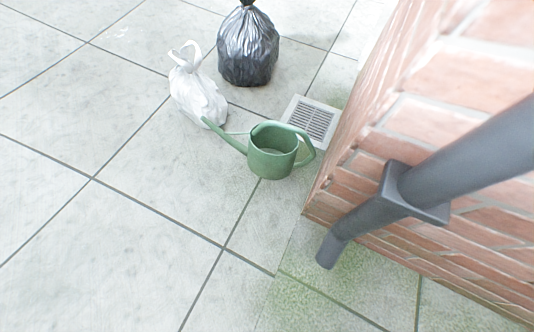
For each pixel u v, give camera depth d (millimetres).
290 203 915
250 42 995
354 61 1317
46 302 751
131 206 891
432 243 609
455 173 290
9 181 929
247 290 770
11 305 750
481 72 261
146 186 932
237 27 981
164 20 1440
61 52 1270
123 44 1324
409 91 308
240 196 923
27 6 1423
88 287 767
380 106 345
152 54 1297
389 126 367
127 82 1192
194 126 1077
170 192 923
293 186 949
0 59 1222
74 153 993
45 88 1150
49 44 1293
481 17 228
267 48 1025
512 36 231
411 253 722
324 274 800
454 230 516
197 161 991
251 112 1128
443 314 764
